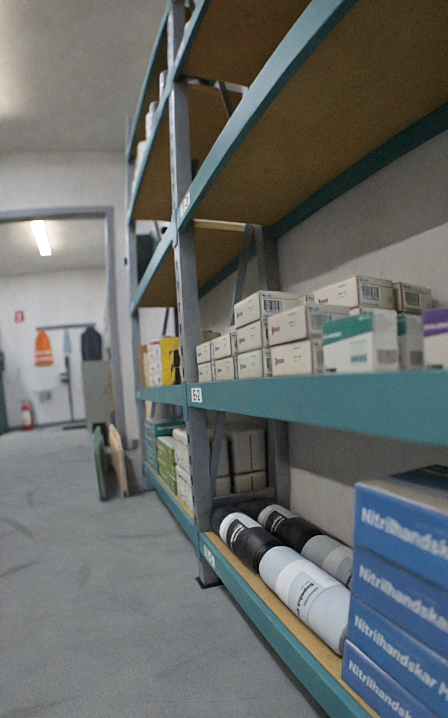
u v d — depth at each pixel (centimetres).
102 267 573.3
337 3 17.9
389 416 25.6
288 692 52.4
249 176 56.5
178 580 91.9
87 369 383.9
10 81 146.4
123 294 282.9
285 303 48.2
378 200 50.4
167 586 89.1
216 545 78.4
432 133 35.9
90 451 305.9
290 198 65.5
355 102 35.0
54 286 556.7
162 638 68.5
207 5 42.0
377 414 26.8
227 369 61.6
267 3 43.3
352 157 49.0
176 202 72.1
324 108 36.9
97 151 251.2
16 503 164.0
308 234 70.1
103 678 56.6
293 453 89.7
